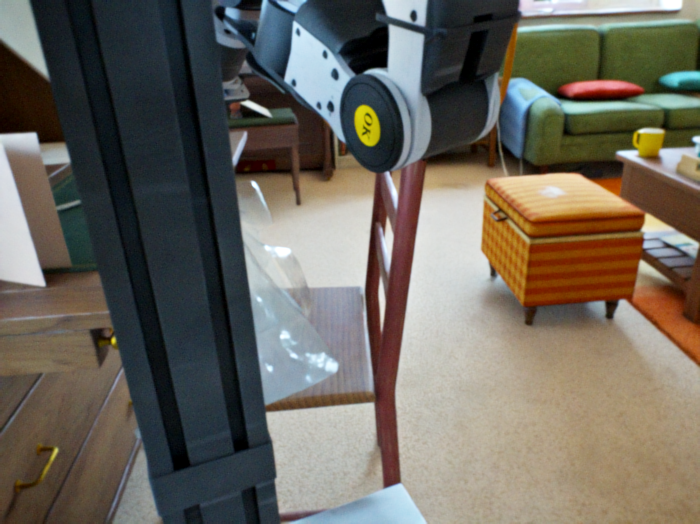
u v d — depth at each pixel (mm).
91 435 1073
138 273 241
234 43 468
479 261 2393
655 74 3757
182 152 220
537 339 1823
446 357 1750
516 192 1928
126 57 200
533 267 1772
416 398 1572
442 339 1845
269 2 384
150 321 251
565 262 1774
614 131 3220
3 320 514
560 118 3148
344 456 1379
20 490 817
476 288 2167
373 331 1255
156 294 238
